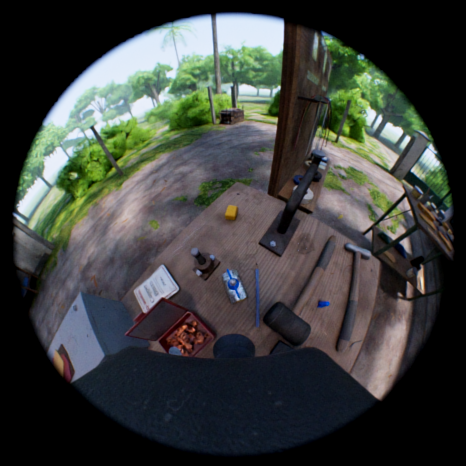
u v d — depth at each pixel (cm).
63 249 141.7
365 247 112.5
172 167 219.9
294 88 26.2
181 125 387.6
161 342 21.2
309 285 25.3
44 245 121.3
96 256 129.2
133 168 252.0
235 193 45.6
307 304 25.8
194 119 380.2
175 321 22.5
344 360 16.9
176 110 365.1
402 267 72.6
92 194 228.7
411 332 48.0
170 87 682.4
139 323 16.5
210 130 334.8
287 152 50.7
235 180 179.6
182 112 354.2
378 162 241.6
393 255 81.2
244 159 212.1
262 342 22.6
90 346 10.7
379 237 93.8
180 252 35.0
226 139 275.1
